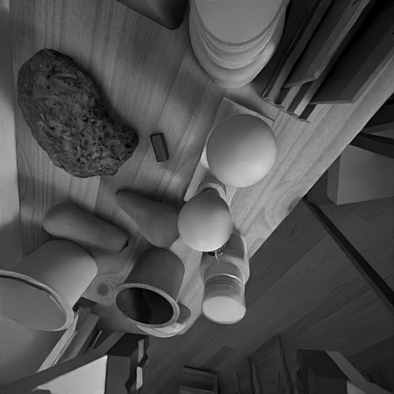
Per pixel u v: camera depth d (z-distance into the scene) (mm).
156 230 260
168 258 341
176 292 315
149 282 288
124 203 282
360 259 623
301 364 69
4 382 635
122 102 246
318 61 126
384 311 1600
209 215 173
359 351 1916
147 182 298
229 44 108
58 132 223
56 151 241
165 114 247
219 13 102
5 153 287
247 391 2689
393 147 400
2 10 211
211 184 249
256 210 300
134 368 67
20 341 609
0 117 258
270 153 139
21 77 207
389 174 770
